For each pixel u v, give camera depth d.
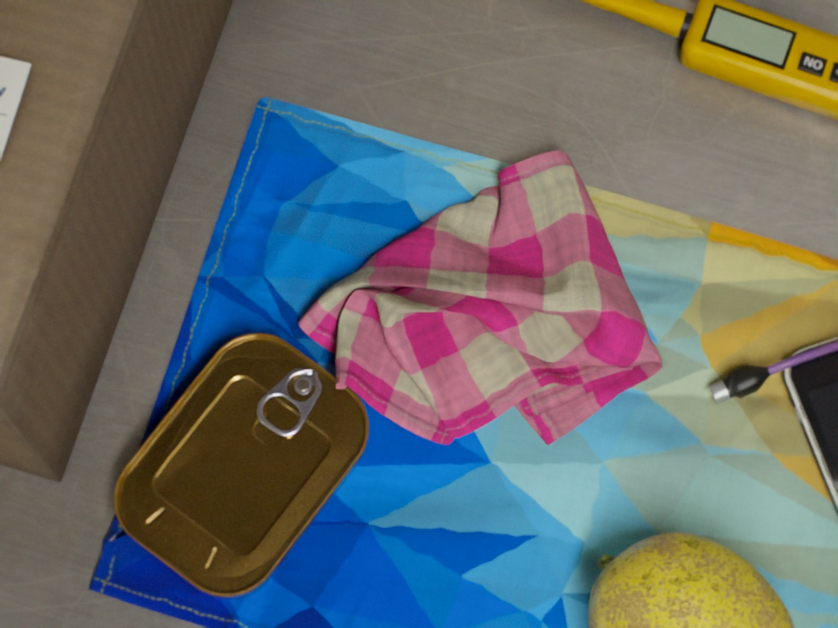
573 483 0.867
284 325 0.886
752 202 0.905
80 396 0.854
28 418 0.779
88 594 0.853
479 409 0.872
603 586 0.804
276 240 0.897
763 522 0.862
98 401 0.877
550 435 0.869
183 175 0.907
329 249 0.896
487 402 0.872
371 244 0.897
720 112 0.917
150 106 0.830
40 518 0.862
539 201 0.885
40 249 0.736
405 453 0.870
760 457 0.870
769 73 0.901
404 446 0.871
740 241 0.898
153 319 0.888
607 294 0.859
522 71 0.922
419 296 0.866
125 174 0.821
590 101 0.918
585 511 0.863
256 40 0.926
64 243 0.758
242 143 0.911
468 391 0.874
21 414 0.767
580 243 0.868
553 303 0.854
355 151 0.909
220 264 0.894
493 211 0.898
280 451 0.850
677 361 0.882
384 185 0.905
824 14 0.931
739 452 0.871
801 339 0.885
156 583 0.853
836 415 0.867
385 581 0.854
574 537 0.860
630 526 0.861
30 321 0.742
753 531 0.861
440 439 0.870
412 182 0.905
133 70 0.785
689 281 0.893
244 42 0.925
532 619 0.850
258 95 0.918
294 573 0.855
